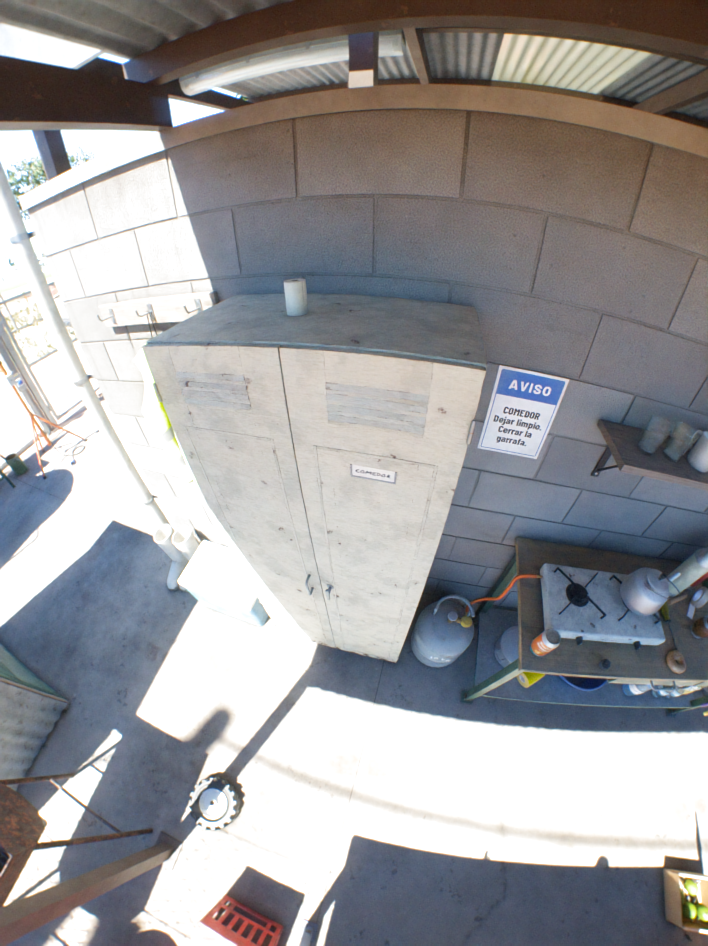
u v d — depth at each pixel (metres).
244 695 1.518
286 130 0.533
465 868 0.903
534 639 0.915
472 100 0.420
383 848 0.988
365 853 0.973
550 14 0.258
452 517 1.297
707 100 0.857
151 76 0.408
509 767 1.226
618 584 1.004
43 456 3.036
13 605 1.702
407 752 1.323
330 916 0.774
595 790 1.071
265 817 1.072
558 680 1.376
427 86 0.419
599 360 0.728
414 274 0.726
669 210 0.442
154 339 0.600
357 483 0.704
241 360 0.557
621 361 0.708
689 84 0.707
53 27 0.237
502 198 0.550
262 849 0.964
